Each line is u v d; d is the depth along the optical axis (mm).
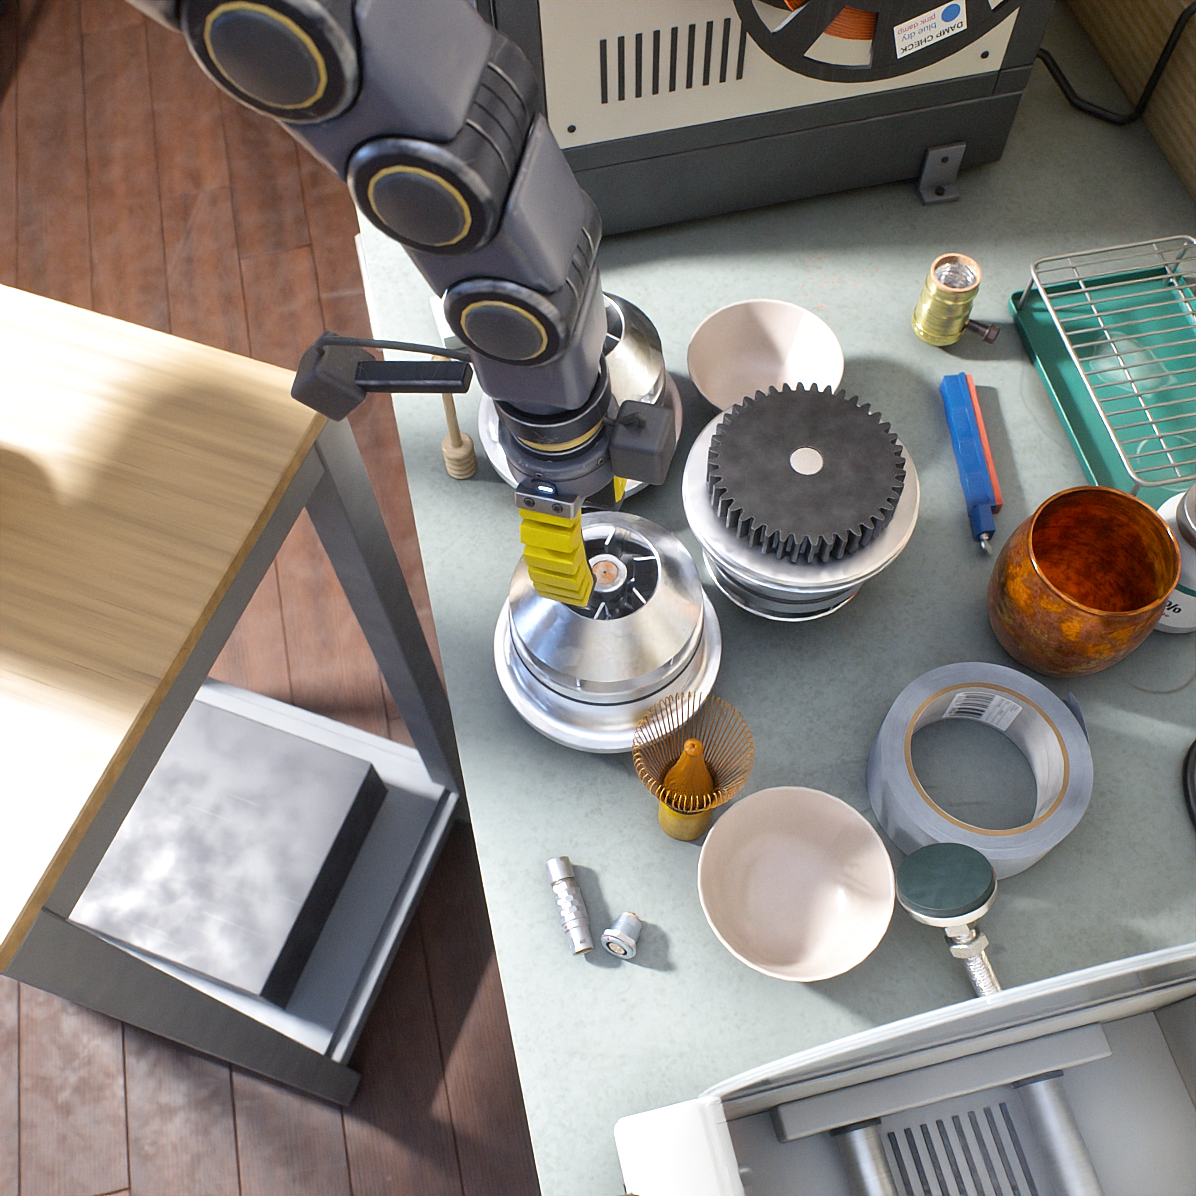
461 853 1563
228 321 1995
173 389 790
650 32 702
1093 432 765
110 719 680
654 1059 595
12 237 2094
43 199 2136
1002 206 862
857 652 698
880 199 867
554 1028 603
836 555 617
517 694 655
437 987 1484
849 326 813
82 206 2126
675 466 762
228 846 1316
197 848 1315
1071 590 710
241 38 290
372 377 463
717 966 616
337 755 1363
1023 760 665
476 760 671
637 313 694
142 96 2260
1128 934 620
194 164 2170
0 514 747
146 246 2079
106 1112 1423
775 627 707
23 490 755
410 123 311
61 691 689
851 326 813
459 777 1424
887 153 831
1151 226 850
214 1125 1414
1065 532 687
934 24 651
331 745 1477
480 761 671
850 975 613
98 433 775
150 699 687
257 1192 1380
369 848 1415
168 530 739
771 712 681
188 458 764
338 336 466
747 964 569
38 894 638
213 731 1380
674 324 816
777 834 632
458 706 687
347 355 466
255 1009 1331
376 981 1356
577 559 505
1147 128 896
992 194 868
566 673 596
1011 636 653
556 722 646
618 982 613
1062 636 622
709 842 598
